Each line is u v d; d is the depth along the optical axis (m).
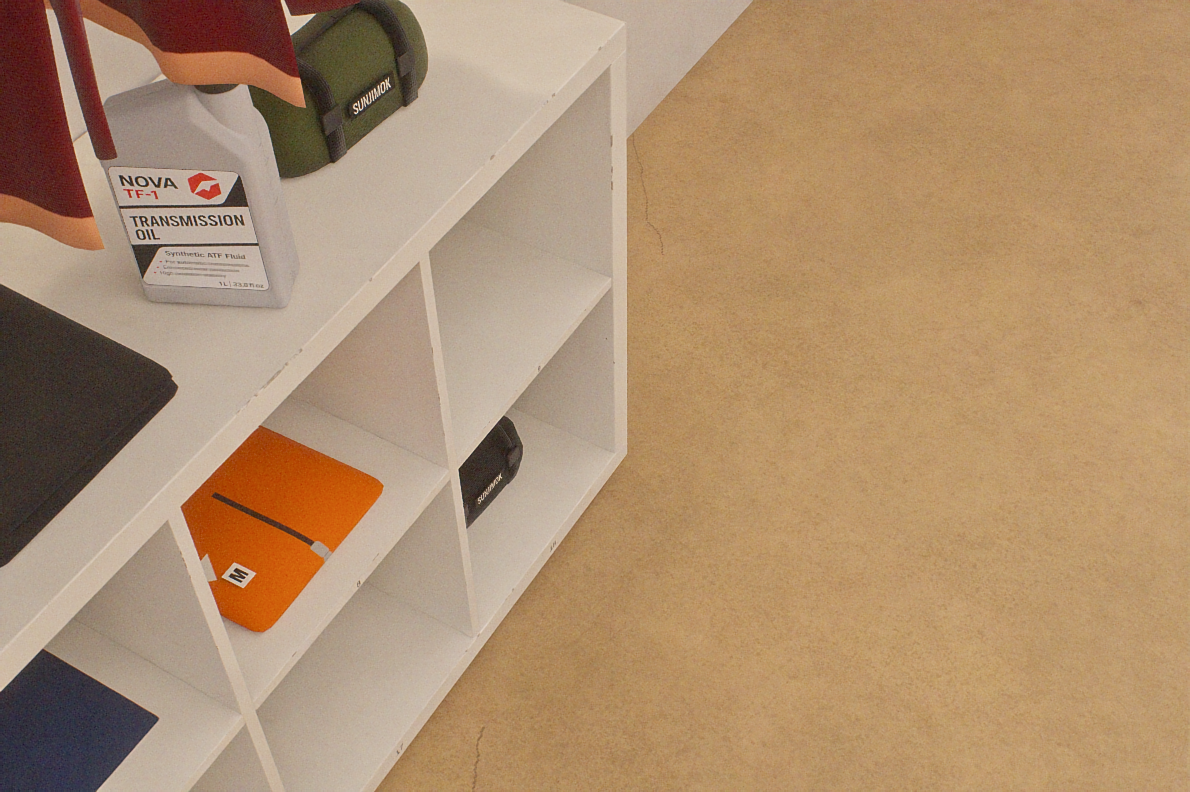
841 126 2.827
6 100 0.821
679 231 2.638
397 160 1.530
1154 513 2.208
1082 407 2.349
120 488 1.250
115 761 1.490
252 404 1.317
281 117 1.462
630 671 2.045
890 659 2.050
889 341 2.451
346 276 1.416
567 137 1.810
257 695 1.539
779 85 2.915
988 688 2.018
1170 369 2.399
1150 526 2.193
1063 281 2.538
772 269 2.570
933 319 2.483
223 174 1.267
